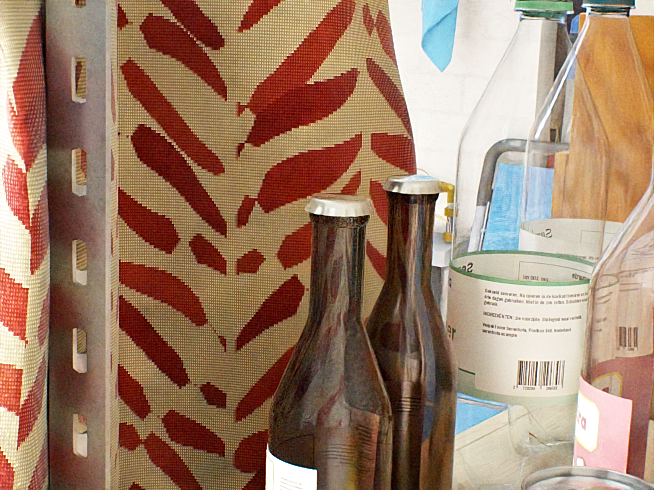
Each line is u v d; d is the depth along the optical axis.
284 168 0.690
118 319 0.649
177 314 0.724
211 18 0.677
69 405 0.510
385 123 0.716
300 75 0.680
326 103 0.686
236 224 0.703
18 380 0.490
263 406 0.729
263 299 0.712
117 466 0.658
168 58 0.691
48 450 0.524
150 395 0.733
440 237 2.552
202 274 0.716
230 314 0.717
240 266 0.709
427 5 2.327
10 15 0.478
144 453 0.740
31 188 0.481
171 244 0.716
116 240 0.635
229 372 0.728
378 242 0.729
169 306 0.723
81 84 0.535
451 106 2.557
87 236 0.488
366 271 0.728
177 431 0.739
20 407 0.492
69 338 0.504
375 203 0.720
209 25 0.678
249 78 0.680
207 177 0.701
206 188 0.703
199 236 0.711
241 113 0.686
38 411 0.506
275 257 0.704
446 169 2.587
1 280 0.484
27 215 0.480
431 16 2.322
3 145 0.486
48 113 0.493
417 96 2.607
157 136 0.703
